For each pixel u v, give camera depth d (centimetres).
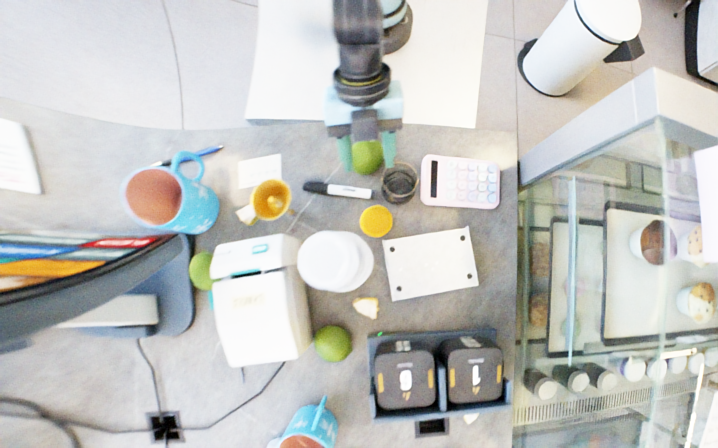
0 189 43.6
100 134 45.0
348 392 62.9
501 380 58.8
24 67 103.2
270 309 44.3
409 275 59.7
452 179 61.3
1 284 22.5
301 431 50.3
